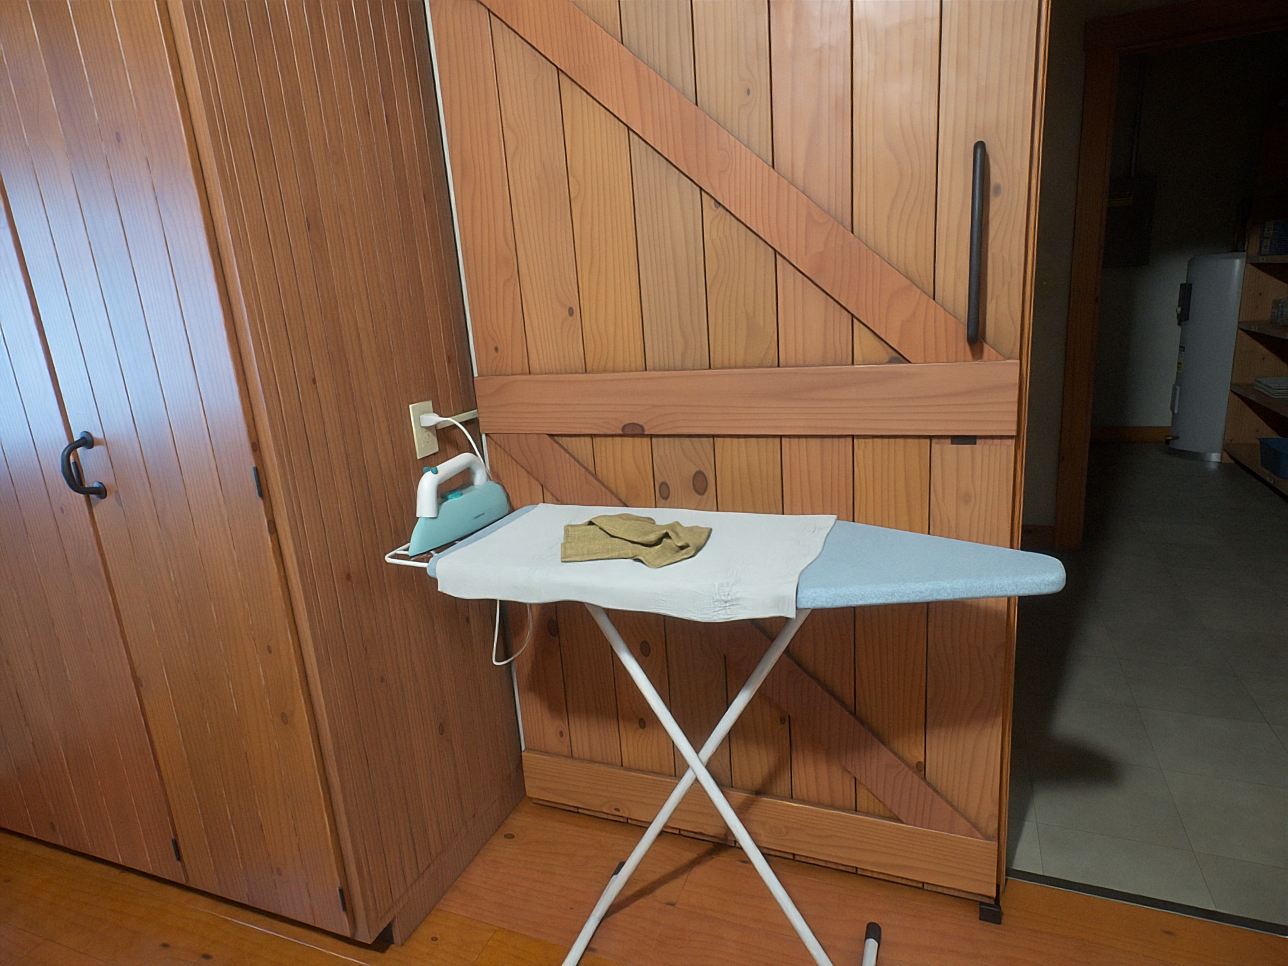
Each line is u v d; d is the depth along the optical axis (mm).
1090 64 2969
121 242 1246
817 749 1638
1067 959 1460
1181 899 1576
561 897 1696
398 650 1558
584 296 1571
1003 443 1343
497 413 1706
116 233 1245
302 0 1298
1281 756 1986
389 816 1548
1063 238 3163
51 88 1215
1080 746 2080
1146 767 1979
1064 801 1877
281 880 1538
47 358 1397
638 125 1425
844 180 1330
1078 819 1815
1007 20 1187
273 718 1416
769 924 1584
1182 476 4427
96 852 1783
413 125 1558
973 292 1236
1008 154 1230
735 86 1358
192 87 1135
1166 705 2238
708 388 1504
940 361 1333
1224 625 2678
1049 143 3098
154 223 1208
